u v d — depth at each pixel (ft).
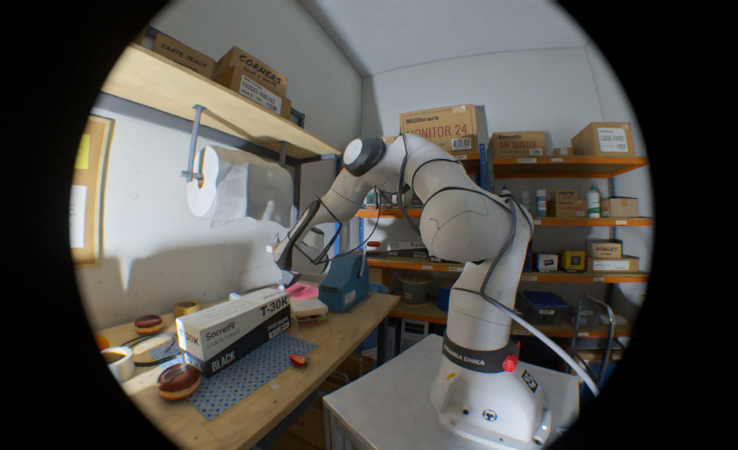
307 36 4.486
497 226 0.856
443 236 0.862
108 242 1.617
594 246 3.548
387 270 5.687
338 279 2.932
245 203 2.182
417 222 6.478
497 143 4.290
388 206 5.417
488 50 5.371
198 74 1.555
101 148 1.494
